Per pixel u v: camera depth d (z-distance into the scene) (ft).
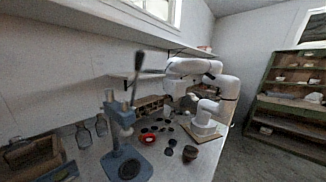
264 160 3.853
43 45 1.391
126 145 1.615
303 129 4.014
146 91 3.159
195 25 4.388
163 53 3.295
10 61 1.232
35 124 1.530
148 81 3.110
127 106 0.940
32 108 1.465
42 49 1.394
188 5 3.637
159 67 3.326
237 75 5.943
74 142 1.689
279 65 4.753
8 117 1.328
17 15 1.152
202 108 1.804
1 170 1.212
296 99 4.357
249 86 5.691
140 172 1.219
